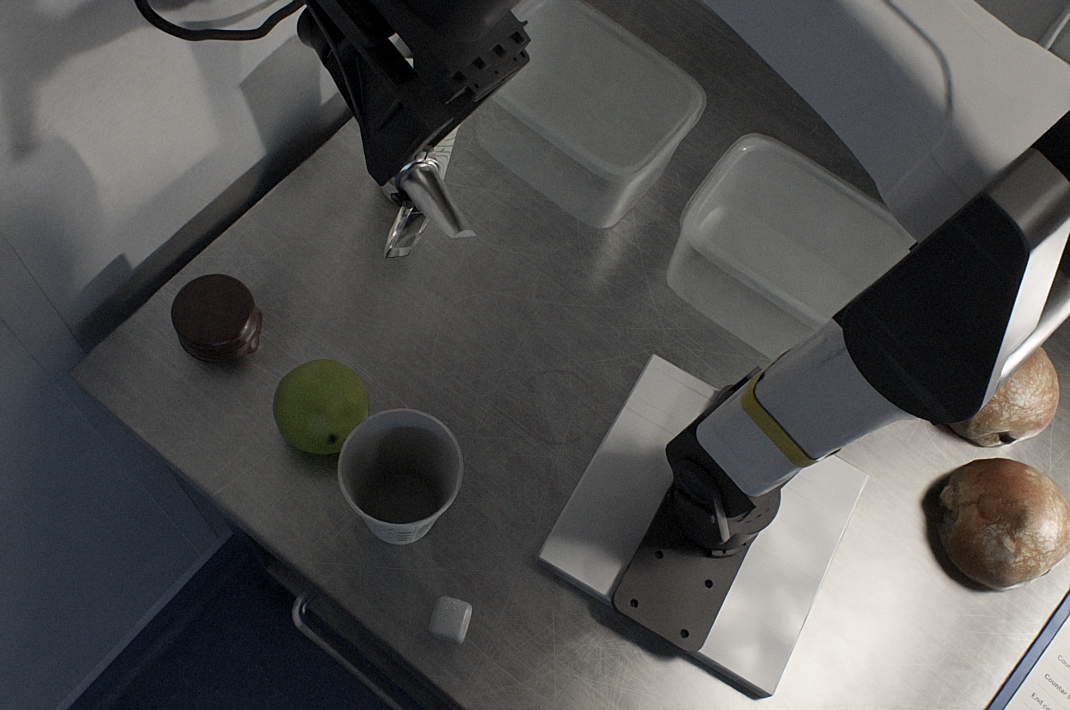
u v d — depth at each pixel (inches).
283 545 28.84
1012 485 29.71
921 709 29.12
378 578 28.79
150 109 27.53
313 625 32.53
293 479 29.62
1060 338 34.60
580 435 31.19
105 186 28.06
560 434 31.13
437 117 20.61
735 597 29.06
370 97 21.60
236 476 29.46
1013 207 12.65
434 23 19.98
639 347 32.61
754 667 28.35
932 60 13.54
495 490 30.19
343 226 33.08
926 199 14.12
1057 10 29.01
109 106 26.04
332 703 59.66
